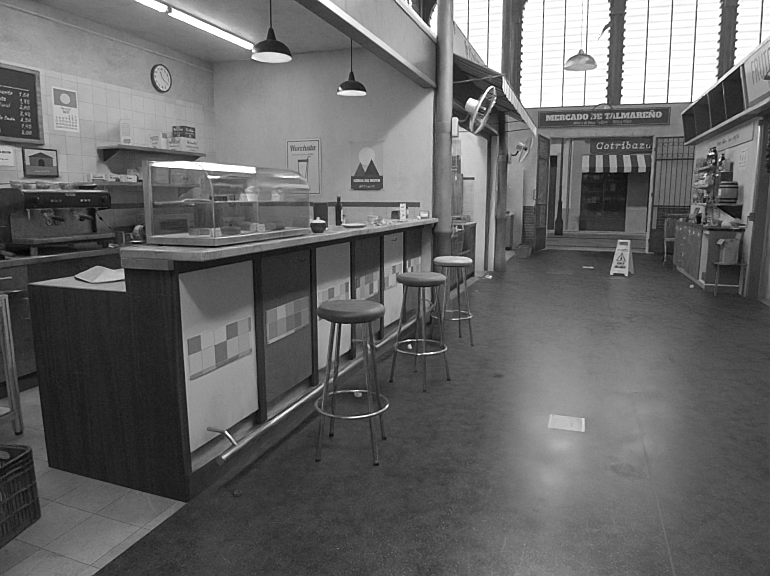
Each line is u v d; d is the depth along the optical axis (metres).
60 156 4.295
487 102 8.036
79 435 2.428
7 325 2.795
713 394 3.530
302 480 2.465
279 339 2.947
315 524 2.127
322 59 5.577
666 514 2.174
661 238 12.641
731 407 3.301
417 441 2.872
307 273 3.211
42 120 4.088
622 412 3.247
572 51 13.005
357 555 1.938
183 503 2.262
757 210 6.783
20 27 3.892
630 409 3.292
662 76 12.426
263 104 5.885
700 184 9.162
